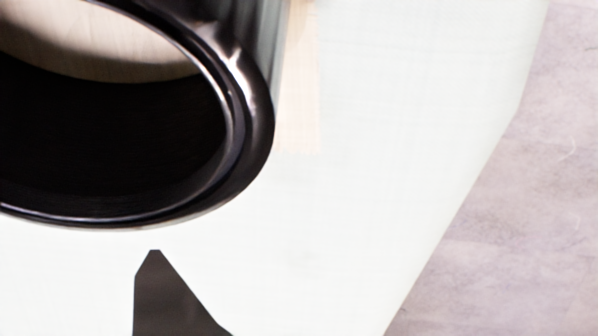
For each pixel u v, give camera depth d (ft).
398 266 1.155
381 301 1.227
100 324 1.358
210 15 0.633
